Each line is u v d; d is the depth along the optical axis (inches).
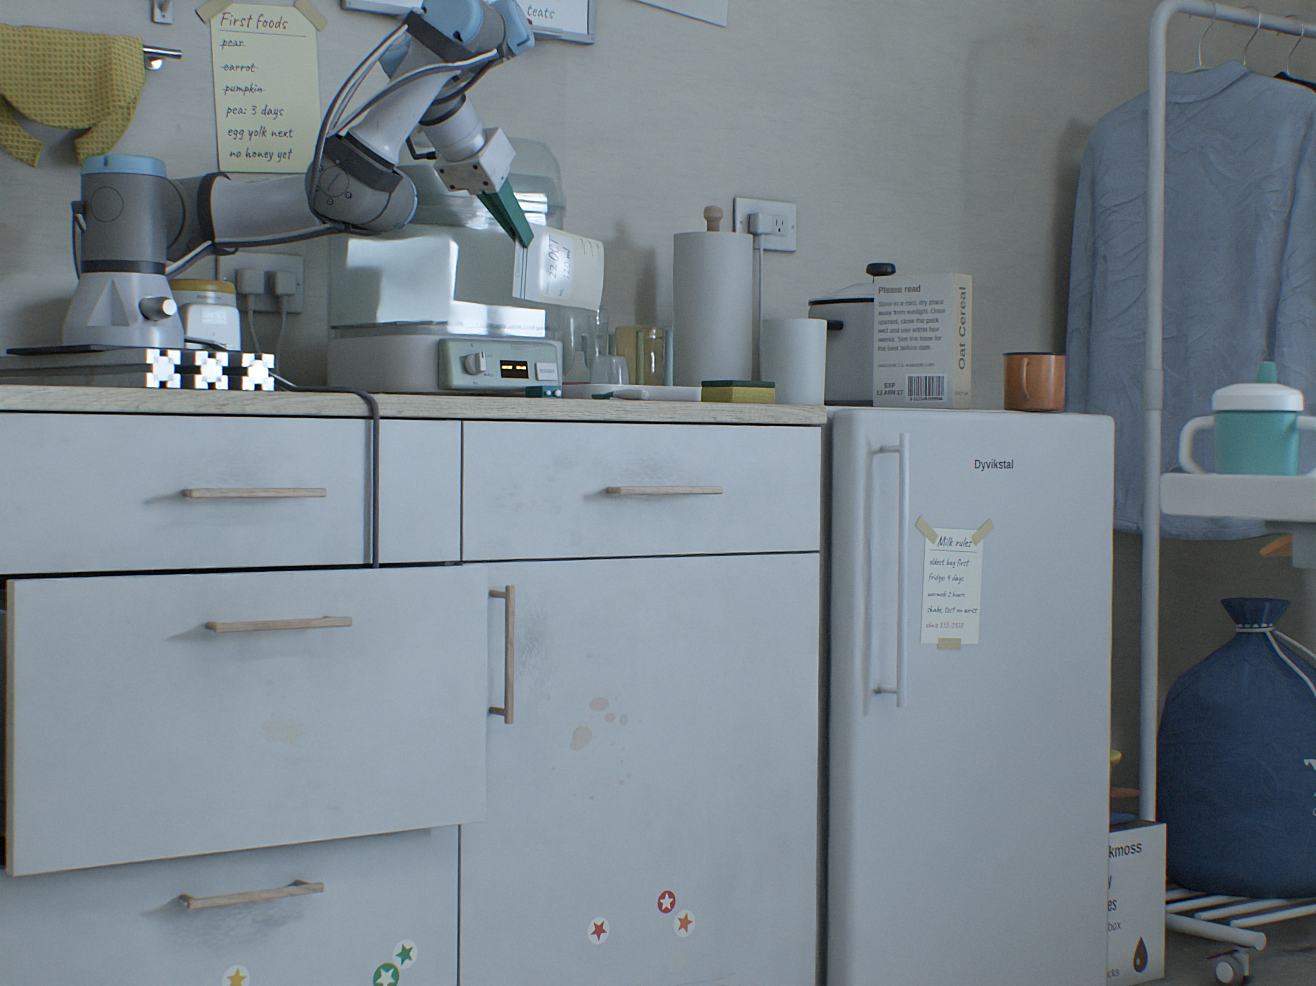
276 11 110.44
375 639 90.85
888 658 109.52
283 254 111.05
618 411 100.74
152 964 87.44
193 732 85.93
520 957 98.29
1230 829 135.44
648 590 102.24
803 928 108.63
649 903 102.69
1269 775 134.55
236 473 89.20
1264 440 68.61
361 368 105.11
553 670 99.04
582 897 100.31
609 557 101.80
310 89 111.72
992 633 114.03
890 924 110.02
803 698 108.28
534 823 98.59
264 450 89.95
